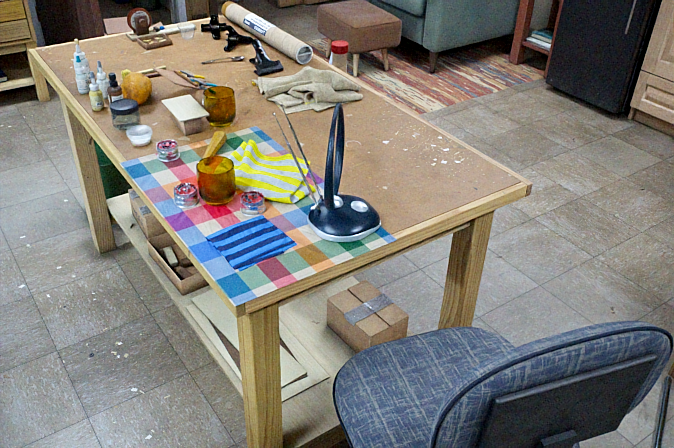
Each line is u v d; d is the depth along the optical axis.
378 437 1.263
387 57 3.916
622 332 0.924
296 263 1.227
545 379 0.908
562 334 0.919
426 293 2.320
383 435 1.266
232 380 1.734
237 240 1.273
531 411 0.924
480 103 3.623
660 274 2.443
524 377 0.888
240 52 2.088
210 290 1.995
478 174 1.511
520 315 2.241
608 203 2.830
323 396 1.699
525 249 2.546
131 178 1.454
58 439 1.789
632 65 3.322
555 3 4.058
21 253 2.440
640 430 1.866
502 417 0.906
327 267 1.220
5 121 3.294
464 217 1.399
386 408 1.320
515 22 4.069
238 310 1.143
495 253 2.520
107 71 1.936
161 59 2.022
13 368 1.988
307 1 4.921
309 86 1.768
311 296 2.012
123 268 2.386
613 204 2.825
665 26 3.169
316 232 1.299
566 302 2.302
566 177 2.999
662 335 0.965
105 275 2.351
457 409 0.893
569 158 3.144
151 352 2.057
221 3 4.923
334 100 1.782
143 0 4.688
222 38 2.186
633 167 3.091
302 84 1.829
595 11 3.369
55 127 3.257
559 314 2.250
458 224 1.399
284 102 1.774
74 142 2.178
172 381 1.964
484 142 3.253
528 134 3.336
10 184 2.822
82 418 1.847
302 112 1.749
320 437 1.610
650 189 2.934
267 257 1.234
